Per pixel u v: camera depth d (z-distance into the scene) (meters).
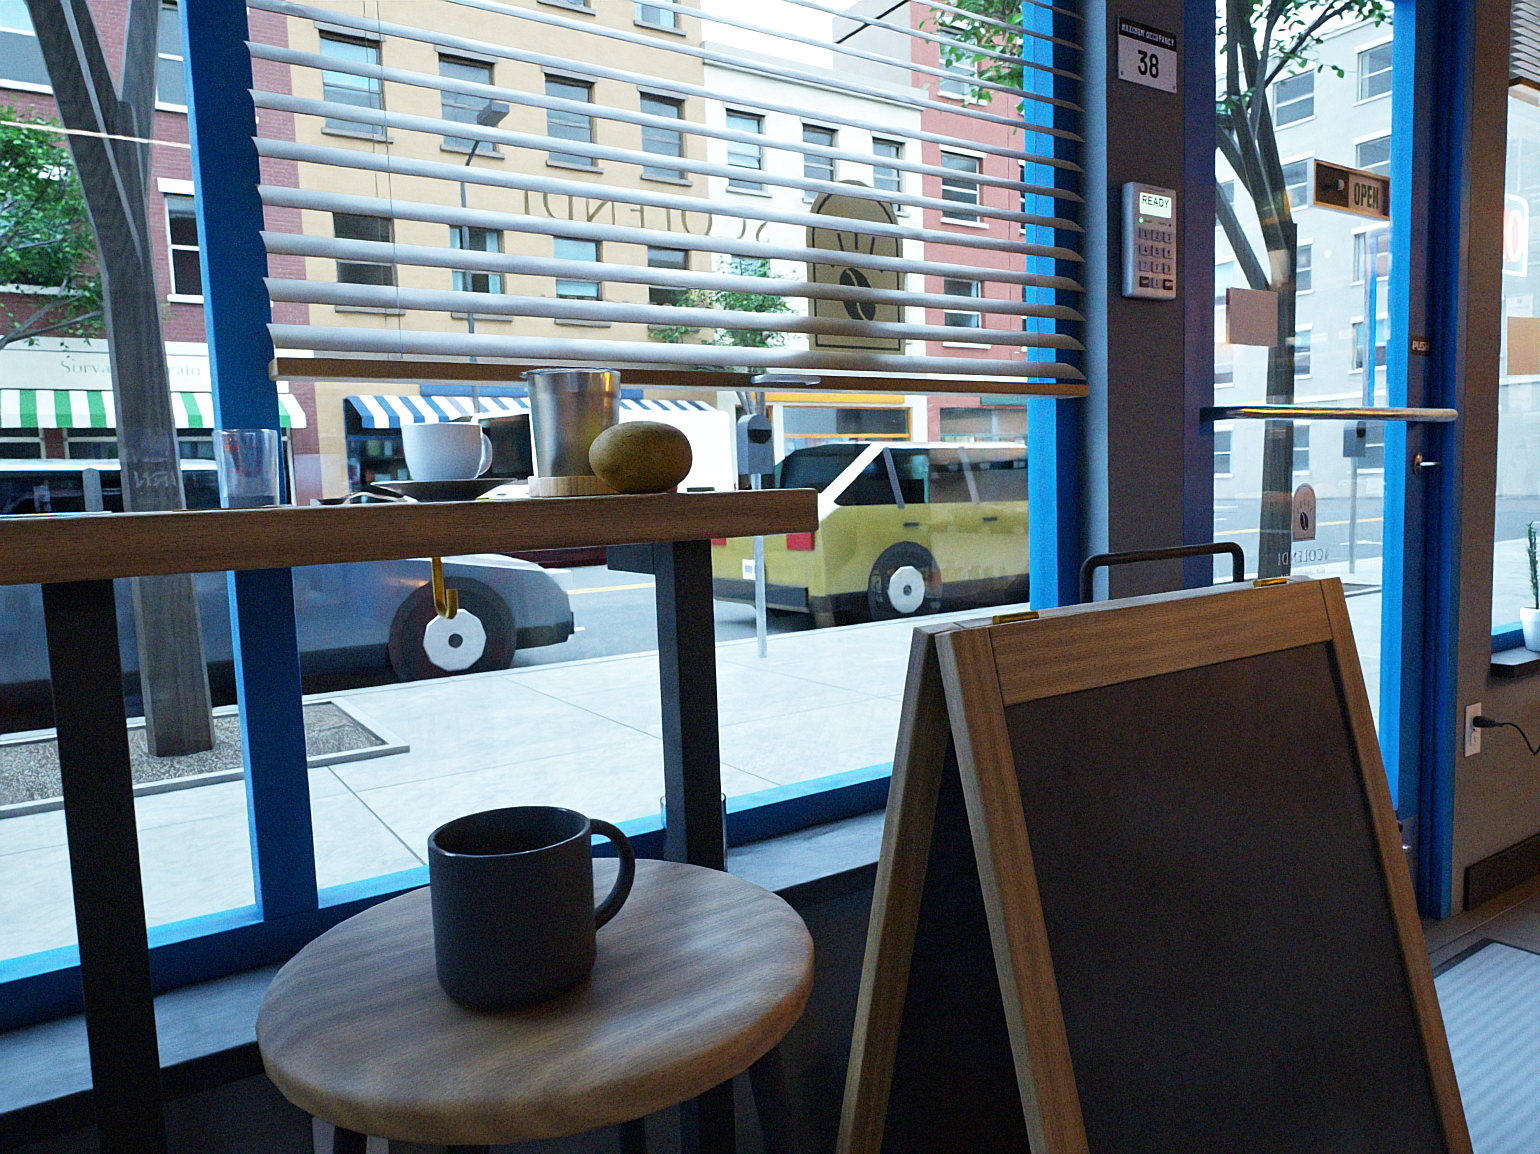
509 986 0.570
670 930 0.678
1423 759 2.341
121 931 0.717
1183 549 1.049
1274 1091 0.991
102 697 0.703
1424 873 2.359
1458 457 2.265
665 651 0.963
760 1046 0.571
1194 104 1.702
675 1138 1.278
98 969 0.711
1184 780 1.004
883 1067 1.048
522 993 0.572
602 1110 0.514
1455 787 2.351
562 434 0.938
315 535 0.714
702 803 0.966
